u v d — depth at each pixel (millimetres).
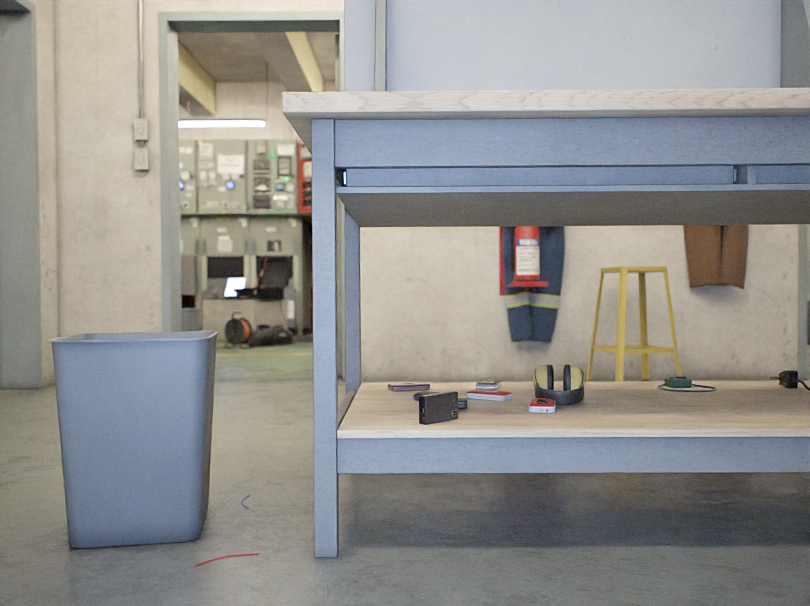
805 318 4374
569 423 1506
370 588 1297
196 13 4358
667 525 1641
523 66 1578
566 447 1450
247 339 7266
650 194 1518
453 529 1619
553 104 1380
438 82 1579
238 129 13146
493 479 2054
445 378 4395
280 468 2199
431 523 1662
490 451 1451
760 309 4379
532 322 4316
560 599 1246
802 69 1487
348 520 1688
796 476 2076
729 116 1438
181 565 1414
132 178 4383
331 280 1436
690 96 1379
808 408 1690
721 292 4379
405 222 2071
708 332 4383
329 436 1442
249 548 1506
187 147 9165
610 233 4375
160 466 1522
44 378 4216
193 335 1803
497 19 1576
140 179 4382
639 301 4228
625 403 1778
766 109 1386
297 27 4480
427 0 1576
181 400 1520
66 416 1486
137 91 4373
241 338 7165
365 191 1470
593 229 4375
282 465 2238
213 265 9325
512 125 1439
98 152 4381
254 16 4357
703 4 1574
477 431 1442
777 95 1378
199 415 1536
